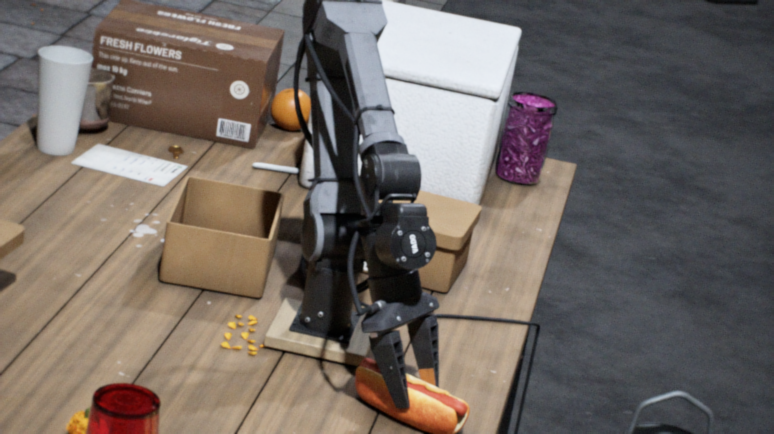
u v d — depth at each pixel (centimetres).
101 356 233.1
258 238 253.3
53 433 213.5
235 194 270.9
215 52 306.8
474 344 254.8
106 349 235.1
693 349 468.1
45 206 274.4
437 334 232.6
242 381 233.2
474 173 293.8
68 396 222.1
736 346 474.4
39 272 252.9
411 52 298.6
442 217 271.0
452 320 261.0
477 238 291.4
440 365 246.9
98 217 273.9
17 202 274.0
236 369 236.0
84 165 291.8
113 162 295.1
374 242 226.0
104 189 284.4
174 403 224.9
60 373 227.1
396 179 225.6
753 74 720.3
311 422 226.2
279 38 319.6
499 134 322.5
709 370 458.0
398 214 220.5
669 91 679.5
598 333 467.5
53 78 288.9
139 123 312.2
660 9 792.6
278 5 698.6
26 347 232.8
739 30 781.3
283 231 280.8
